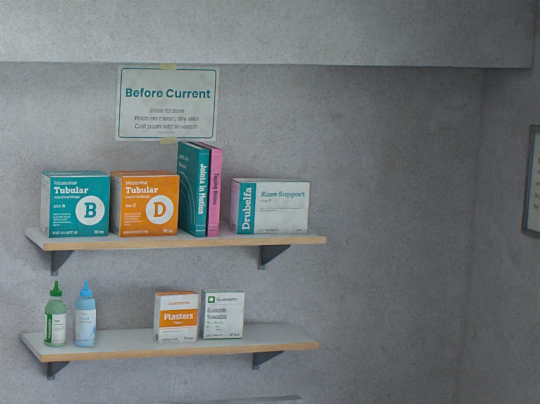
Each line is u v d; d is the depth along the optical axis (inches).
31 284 154.13
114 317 157.13
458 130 163.50
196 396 161.25
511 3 151.47
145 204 148.51
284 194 151.82
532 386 154.43
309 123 158.75
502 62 152.43
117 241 146.35
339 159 160.42
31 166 151.82
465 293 167.53
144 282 157.27
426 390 168.55
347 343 164.79
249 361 162.10
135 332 156.19
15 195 151.95
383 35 148.42
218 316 153.48
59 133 151.93
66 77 151.03
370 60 148.56
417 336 166.94
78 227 147.58
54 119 151.52
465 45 150.98
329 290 163.01
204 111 155.32
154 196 148.65
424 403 168.81
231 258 159.31
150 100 153.65
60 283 154.91
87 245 145.62
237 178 153.04
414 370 167.65
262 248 159.66
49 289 154.73
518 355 157.09
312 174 159.93
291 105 157.84
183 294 151.65
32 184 152.19
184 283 158.45
